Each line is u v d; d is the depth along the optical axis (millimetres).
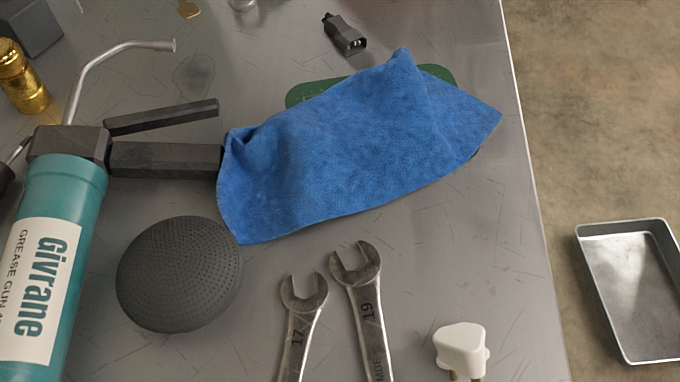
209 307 408
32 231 414
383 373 402
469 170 511
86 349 425
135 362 419
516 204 489
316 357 418
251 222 479
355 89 532
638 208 1520
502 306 437
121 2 657
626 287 1390
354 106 523
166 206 496
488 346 420
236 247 438
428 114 500
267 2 651
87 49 613
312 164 477
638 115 1704
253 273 458
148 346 425
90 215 450
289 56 600
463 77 577
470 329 401
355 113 517
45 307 390
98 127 486
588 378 1271
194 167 487
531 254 462
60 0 662
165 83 581
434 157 494
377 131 498
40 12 587
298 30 623
